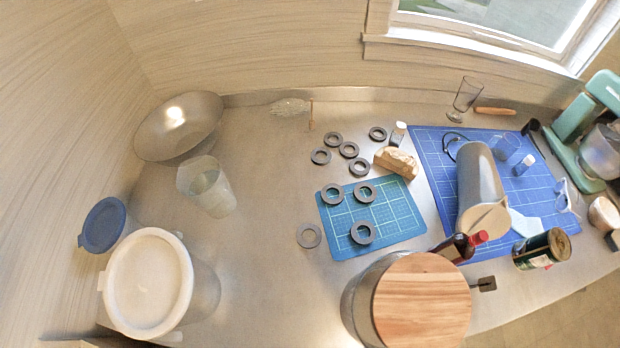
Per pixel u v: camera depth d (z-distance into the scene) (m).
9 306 0.162
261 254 0.439
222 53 0.563
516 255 0.361
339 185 0.511
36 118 0.246
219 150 0.613
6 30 0.154
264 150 0.602
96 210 0.365
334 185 0.511
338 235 0.453
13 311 0.166
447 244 0.327
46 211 0.270
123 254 0.277
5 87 0.176
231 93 0.679
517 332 0.818
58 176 0.304
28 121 0.230
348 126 0.642
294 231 0.466
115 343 0.328
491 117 0.664
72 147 0.341
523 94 0.619
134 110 0.552
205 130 0.661
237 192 0.529
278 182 0.540
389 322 0.196
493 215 0.301
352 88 0.667
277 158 0.583
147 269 0.266
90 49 0.352
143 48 0.506
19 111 0.209
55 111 0.288
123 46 0.463
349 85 0.670
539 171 0.508
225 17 0.471
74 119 0.341
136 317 0.225
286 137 0.626
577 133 0.486
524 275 0.347
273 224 0.477
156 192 0.539
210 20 0.473
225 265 0.426
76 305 0.298
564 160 0.499
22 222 0.216
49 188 0.281
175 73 0.600
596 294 0.773
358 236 0.438
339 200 0.488
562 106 0.624
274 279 0.408
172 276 0.263
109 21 0.388
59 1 0.234
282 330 0.350
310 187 0.527
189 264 0.268
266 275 0.413
